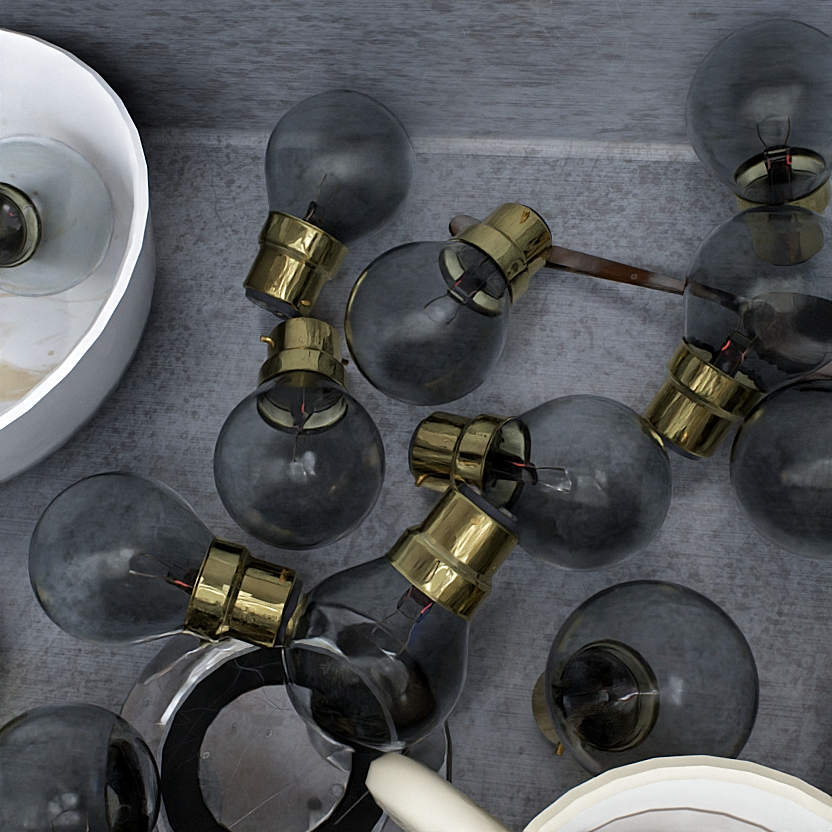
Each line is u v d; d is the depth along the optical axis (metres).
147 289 0.327
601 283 0.359
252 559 0.310
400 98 0.378
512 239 0.338
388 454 0.343
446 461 0.315
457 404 0.347
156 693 0.318
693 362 0.309
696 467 0.330
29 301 0.372
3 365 0.363
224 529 0.338
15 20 0.372
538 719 0.293
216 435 0.352
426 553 0.281
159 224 0.388
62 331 0.366
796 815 0.206
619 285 0.358
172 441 0.353
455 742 0.304
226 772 0.304
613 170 0.377
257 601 0.302
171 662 0.321
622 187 0.374
